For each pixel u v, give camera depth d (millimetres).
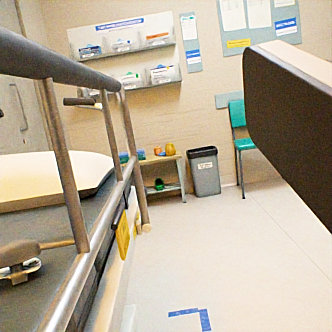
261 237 2272
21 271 492
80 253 352
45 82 320
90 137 3510
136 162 969
